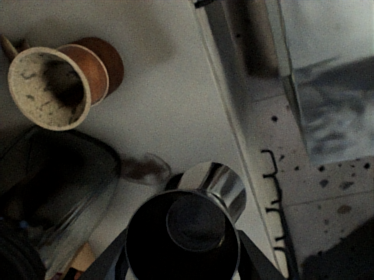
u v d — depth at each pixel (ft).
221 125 1.599
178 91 1.551
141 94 1.587
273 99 4.508
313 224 5.389
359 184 4.916
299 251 5.704
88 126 1.718
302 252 5.704
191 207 0.464
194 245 0.464
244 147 2.479
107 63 1.375
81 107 1.238
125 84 1.575
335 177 4.923
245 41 4.207
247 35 4.169
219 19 3.041
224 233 0.456
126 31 1.456
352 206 5.114
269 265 0.336
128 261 0.370
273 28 3.665
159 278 0.392
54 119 1.269
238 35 4.186
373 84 1.897
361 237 5.364
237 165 1.691
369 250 5.462
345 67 1.877
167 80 1.534
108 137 1.731
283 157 4.899
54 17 1.476
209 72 1.485
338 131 2.062
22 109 1.237
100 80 1.321
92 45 1.372
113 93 1.607
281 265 2.905
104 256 0.350
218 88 1.550
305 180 5.026
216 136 1.631
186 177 0.571
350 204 5.103
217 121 1.592
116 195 1.910
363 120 2.005
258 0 3.963
